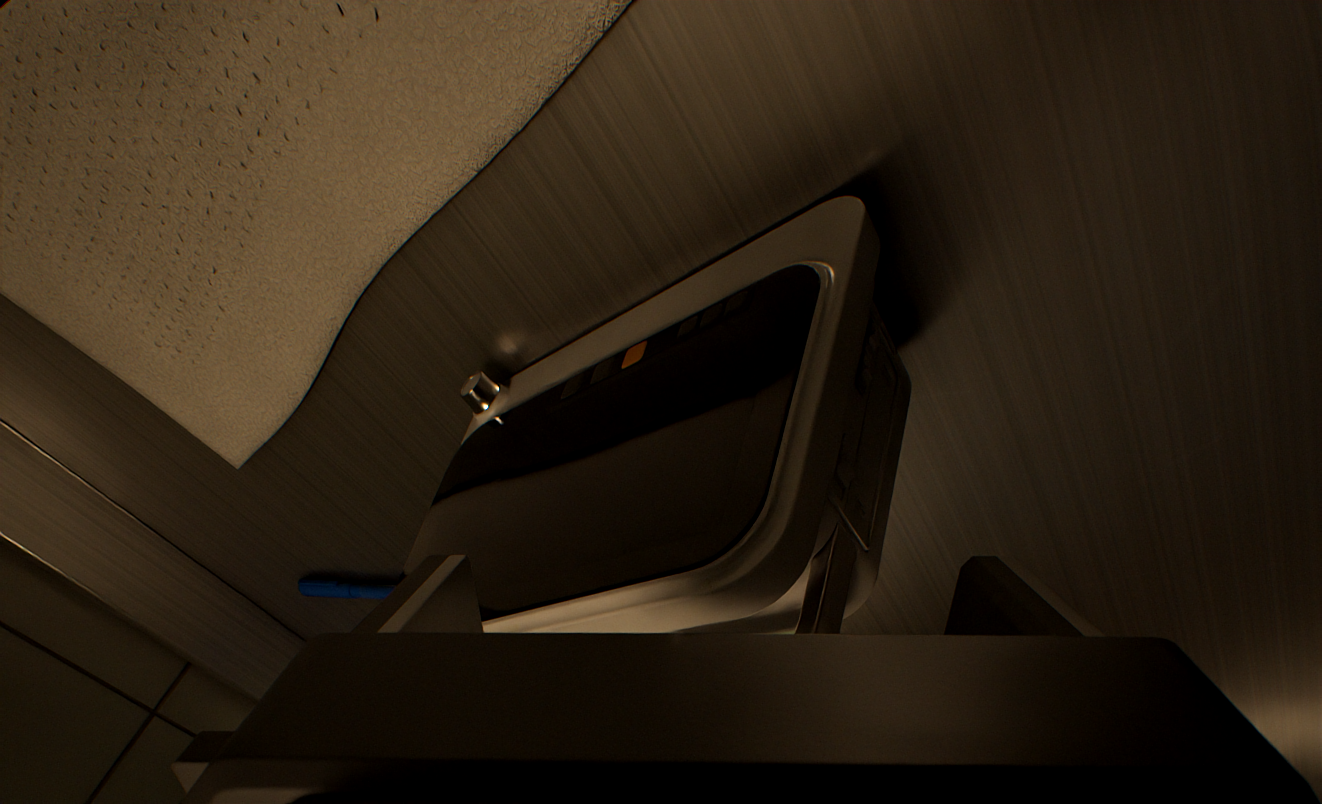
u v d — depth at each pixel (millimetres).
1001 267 200
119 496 464
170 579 494
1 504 430
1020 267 199
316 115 219
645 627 182
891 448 208
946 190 189
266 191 246
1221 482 231
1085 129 170
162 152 246
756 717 66
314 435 353
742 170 201
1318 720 303
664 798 62
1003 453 248
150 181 257
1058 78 164
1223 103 158
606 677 72
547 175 218
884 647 75
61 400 395
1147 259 188
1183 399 214
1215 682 303
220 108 227
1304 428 210
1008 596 117
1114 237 186
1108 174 176
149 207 267
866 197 197
